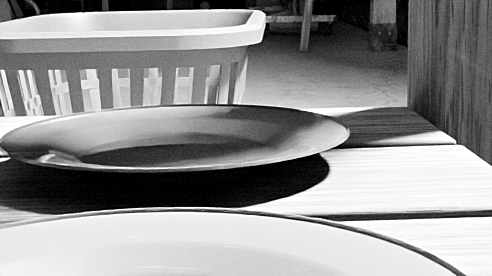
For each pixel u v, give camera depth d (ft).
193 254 0.751
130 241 0.767
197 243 0.761
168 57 3.670
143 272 0.738
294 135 1.259
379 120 1.559
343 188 1.085
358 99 7.262
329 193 1.063
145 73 9.484
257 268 0.722
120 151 1.261
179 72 9.503
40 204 1.043
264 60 10.546
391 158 1.248
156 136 1.368
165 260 0.749
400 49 11.534
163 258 0.751
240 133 1.352
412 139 1.381
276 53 11.385
